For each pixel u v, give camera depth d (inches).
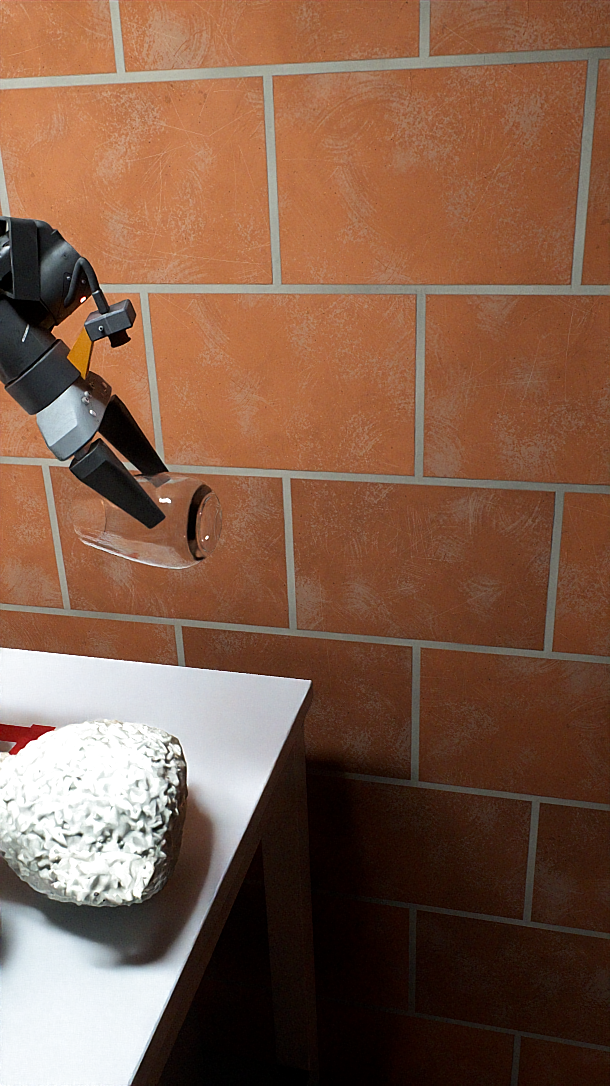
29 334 29.13
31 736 41.34
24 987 29.25
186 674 45.58
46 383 29.41
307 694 43.92
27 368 29.52
